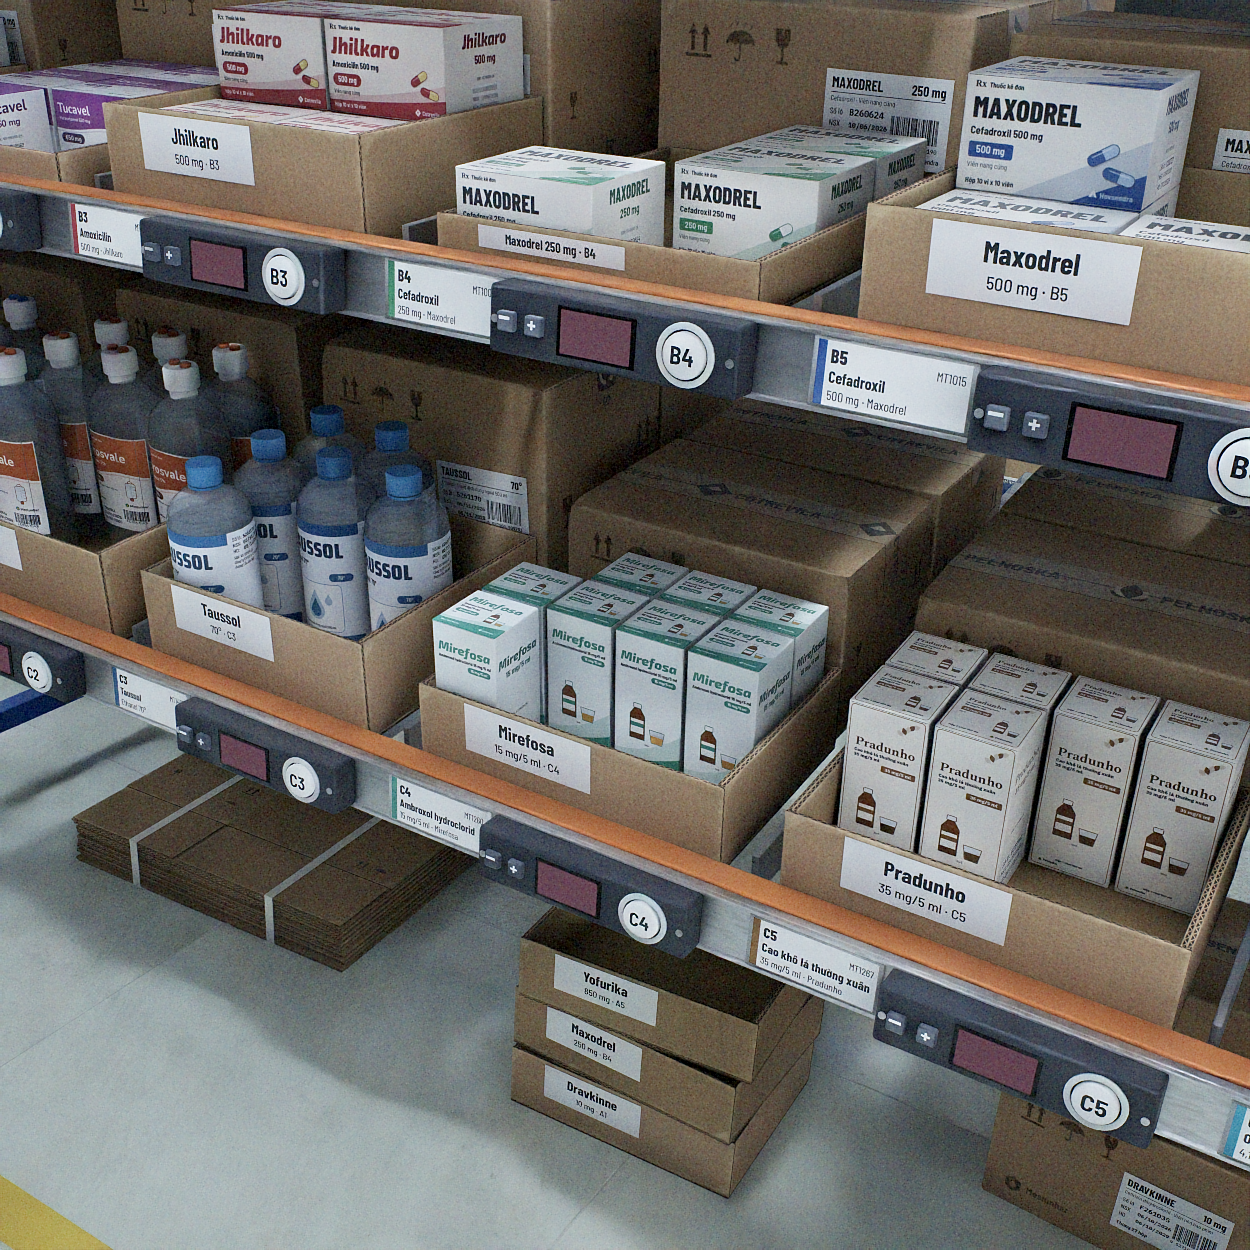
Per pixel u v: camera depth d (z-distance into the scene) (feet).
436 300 3.028
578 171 3.011
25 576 4.285
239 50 3.662
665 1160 4.644
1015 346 2.533
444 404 4.194
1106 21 3.221
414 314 3.070
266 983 5.401
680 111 3.777
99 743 6.966
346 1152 4.652
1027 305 2.504
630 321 2.714
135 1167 4.539
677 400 4.667
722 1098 4.408
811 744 3.595
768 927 3.095
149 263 3.336
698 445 4.319
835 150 3.267
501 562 4.070
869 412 2.601
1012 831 3.152
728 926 3.165
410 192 3.321
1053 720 3.148
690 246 3.182
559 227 2.973
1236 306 2.328
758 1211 4.527
